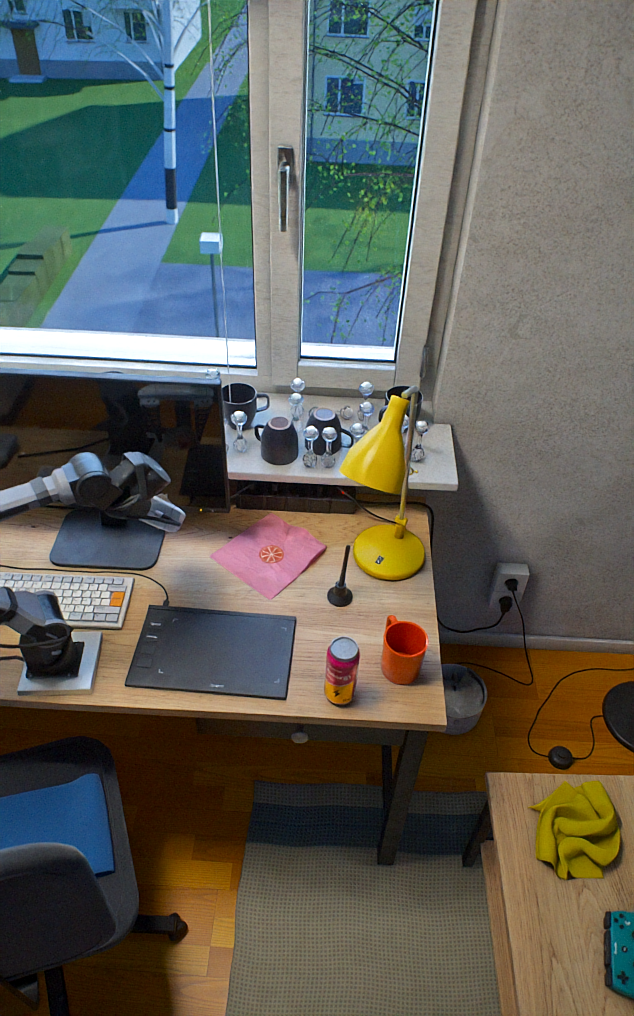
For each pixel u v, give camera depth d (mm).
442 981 1685
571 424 1769
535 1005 1289
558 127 1313
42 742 2087
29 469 1488
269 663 1410
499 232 1456
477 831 1738
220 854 1884
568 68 1244
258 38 1313
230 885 1831
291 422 1630
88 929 1099
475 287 1539
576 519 1983
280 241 1559
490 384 1701
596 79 1253
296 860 1875
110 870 1390
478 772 2065
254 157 1463
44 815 1457
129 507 1185
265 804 1972
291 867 1862
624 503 1936
